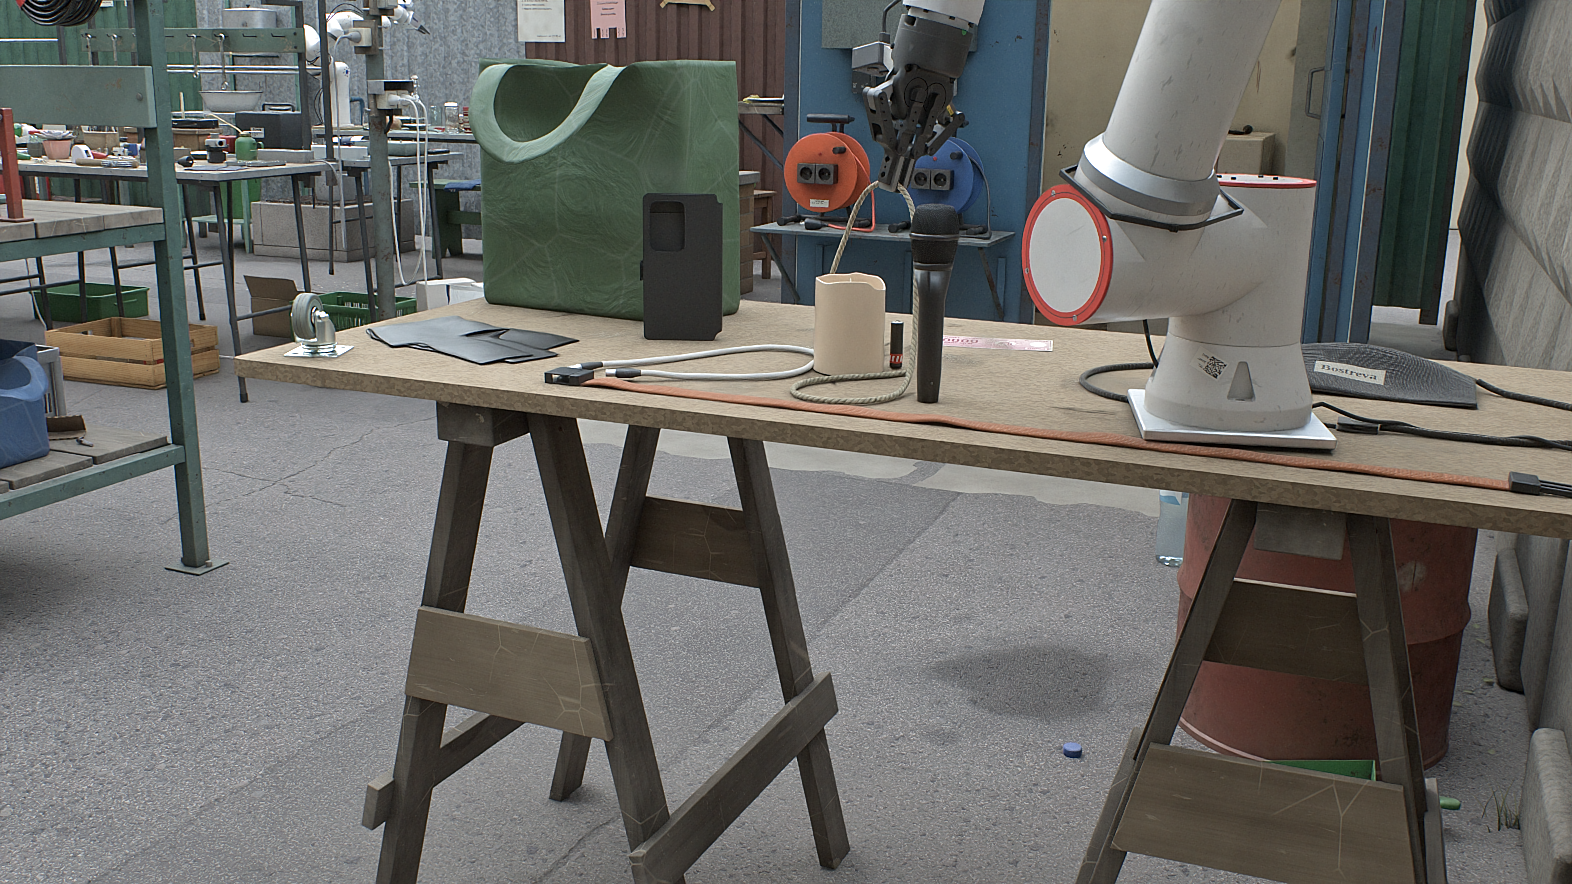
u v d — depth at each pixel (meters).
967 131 4.341
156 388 4.741
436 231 5.460
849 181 4.290
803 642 1.973
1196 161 1.115
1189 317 1.260
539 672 1.551
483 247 1.896
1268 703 2.262
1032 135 4.263
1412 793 1.267
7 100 2.956
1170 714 1.301
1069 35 6.242
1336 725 2.227
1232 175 1.295
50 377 3.031
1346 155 3.944
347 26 6.871
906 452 1.267
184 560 3.086
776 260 4.458
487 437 1.449
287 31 4.752
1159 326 5.778
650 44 7.615
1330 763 2.231
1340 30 3.925
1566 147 2.745
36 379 2.667
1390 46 3.840
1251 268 1.209
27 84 2.924
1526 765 2.093
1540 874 1.838
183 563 3.090
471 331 1.669
